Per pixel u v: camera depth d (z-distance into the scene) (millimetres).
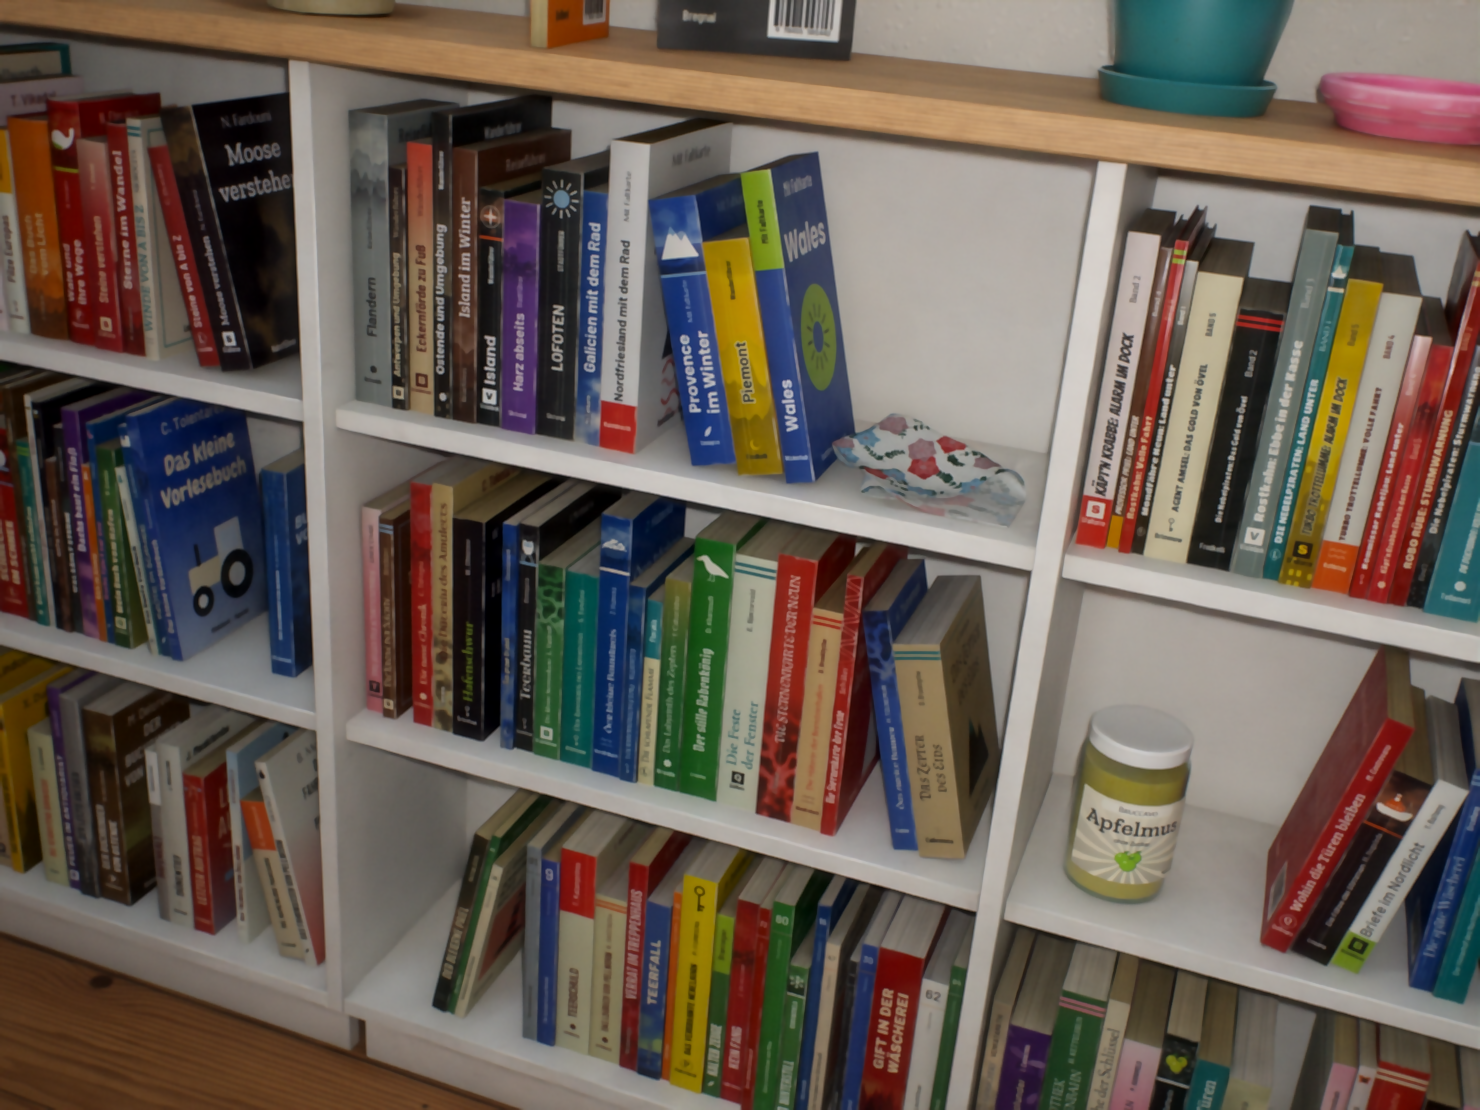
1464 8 1081
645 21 1290
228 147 1262
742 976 1310
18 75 1352
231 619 1487
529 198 1161
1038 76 1135
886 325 1277
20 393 1401
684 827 1262
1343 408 991
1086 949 1248
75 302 1329
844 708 1196
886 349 1284
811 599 1177
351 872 1417
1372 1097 1140
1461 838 1065
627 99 1011
